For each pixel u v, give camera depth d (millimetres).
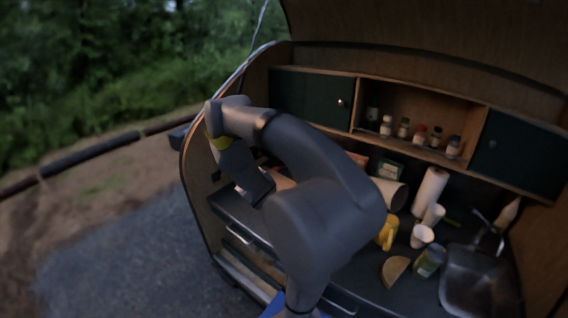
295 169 155
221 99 273
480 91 514
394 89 766
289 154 148
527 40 278
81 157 2565
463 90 563
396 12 576
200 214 844
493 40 384
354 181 117
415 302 381
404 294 414
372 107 764
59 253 1047
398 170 790
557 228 206
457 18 434
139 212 1786
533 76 320
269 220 122
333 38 835
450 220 624
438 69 606
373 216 110
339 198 108
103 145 2923
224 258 977
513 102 422
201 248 1488
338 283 485
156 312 912
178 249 1446
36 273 751
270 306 400
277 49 937
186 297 1067
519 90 390
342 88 731
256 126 156
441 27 501
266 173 443
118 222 1603
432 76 634
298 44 1006
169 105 4475
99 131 3239
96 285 940
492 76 458
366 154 972
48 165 2056
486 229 467
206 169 808
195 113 4606
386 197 710
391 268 481
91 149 2731
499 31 346
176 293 1081
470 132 521
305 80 824
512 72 396
